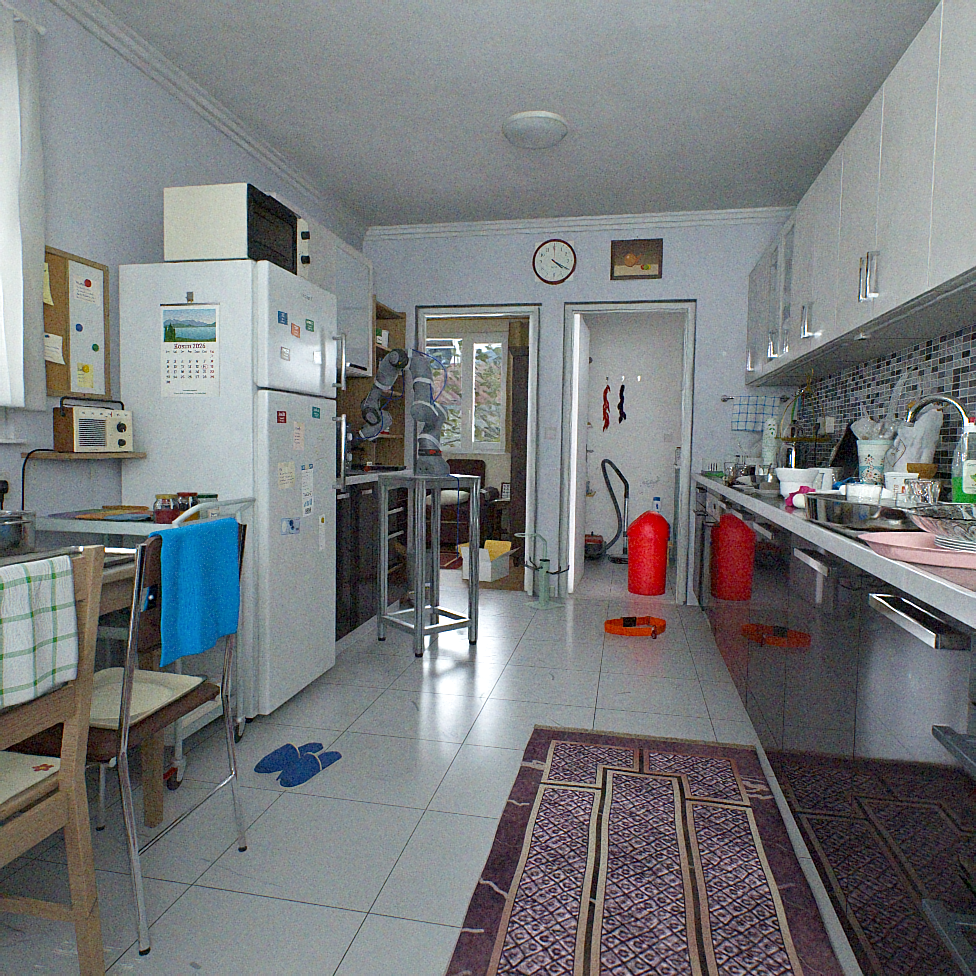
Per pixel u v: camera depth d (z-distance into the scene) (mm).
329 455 2986
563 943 1464
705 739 2508
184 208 2522
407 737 2483
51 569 1131
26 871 1685
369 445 4361
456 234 4786
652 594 4887
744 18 2428
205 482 2530
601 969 1394
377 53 2685
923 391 2529
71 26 2364
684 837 1868
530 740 2462
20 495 2216
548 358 4725
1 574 1043
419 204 4388
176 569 1483
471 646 3604
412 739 2467
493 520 6927
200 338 2499
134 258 2693
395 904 1587
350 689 2953
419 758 2320
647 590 4886
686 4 2356
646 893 1632
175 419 2541
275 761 2206
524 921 1530
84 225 2444
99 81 2493
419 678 3104
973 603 828
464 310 4824
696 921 1539
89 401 2488
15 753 1339
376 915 1549
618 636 3838
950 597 887
